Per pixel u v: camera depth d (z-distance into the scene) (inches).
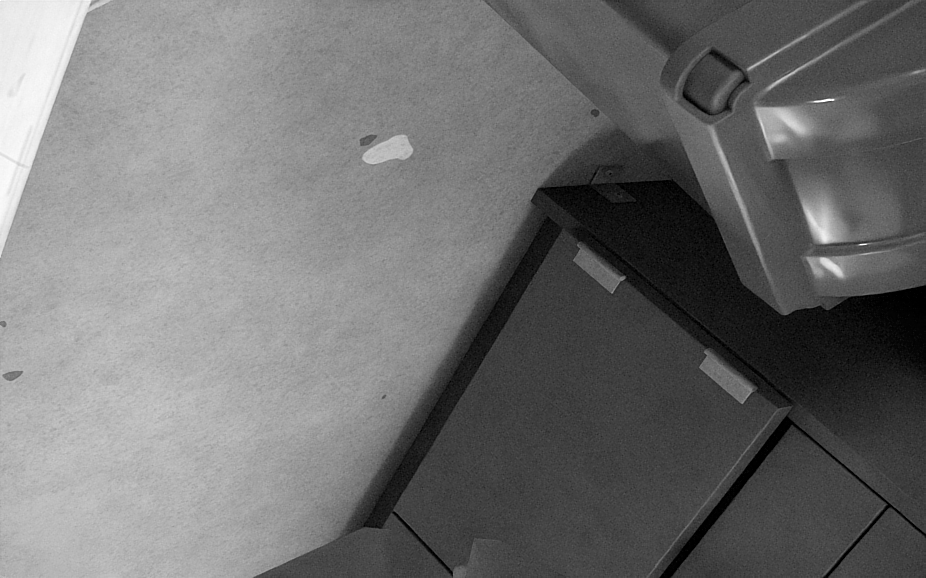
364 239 58.68
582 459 60.38
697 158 34.75
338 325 61.66
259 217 55.12
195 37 47.94
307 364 62.51
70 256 52.08
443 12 52.18
